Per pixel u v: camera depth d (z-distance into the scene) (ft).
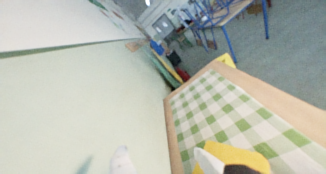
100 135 0.676
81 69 0.878
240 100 0.962
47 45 0.697
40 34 0.691
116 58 1.641
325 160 0.397
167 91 2.989
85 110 0.692
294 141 0.516
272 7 5.340
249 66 4.067
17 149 0.324
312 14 3.214
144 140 1.024
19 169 0.301
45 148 0.396
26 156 0.334
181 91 1.898
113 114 0.907
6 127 0.330
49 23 0.830
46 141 0.413
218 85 1.326
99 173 0.518
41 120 0.441
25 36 0.583
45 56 0.638
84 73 0.884
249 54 4.471
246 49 4.825
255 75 3.603
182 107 1.589
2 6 0.545
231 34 6.888
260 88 0.885
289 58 2.973
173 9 18.906
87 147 0.555
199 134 1.070
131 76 1.712
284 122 0.604
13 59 0.465
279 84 2.777
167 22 21.274
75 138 0.530
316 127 0.486
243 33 5.881
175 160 1.059
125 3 10.467
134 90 1.516
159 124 1.488
